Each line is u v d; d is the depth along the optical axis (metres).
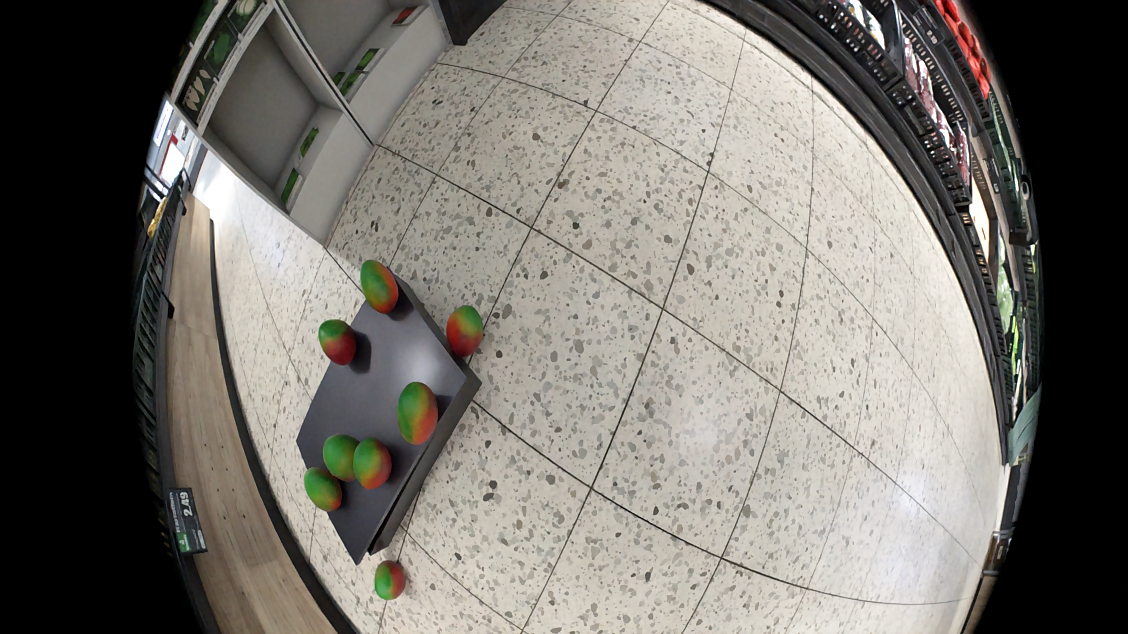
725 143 0.622
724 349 0.531
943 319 0.512
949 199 0.422
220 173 0.943
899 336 0.515
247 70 0.209
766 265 0.561
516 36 0.721
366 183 0.637
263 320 0.576
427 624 0.427
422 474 0.470
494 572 0.459
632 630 0.431
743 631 0.411
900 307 0.531
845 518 0.440
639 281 0.559
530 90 0.665
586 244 0.576
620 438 0.506
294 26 0.231
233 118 0.229
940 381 0.470
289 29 0.222
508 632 0.432
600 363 0.532
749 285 0.553
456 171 0.622
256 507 0.336
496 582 0.455
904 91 0.395
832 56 0.581
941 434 0.430
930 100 0.317
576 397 0.522
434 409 0.394
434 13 0.609
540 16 0.741
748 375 0.519
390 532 0.443
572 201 0.595
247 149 0.328
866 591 0.377
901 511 0.410
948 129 0.363
